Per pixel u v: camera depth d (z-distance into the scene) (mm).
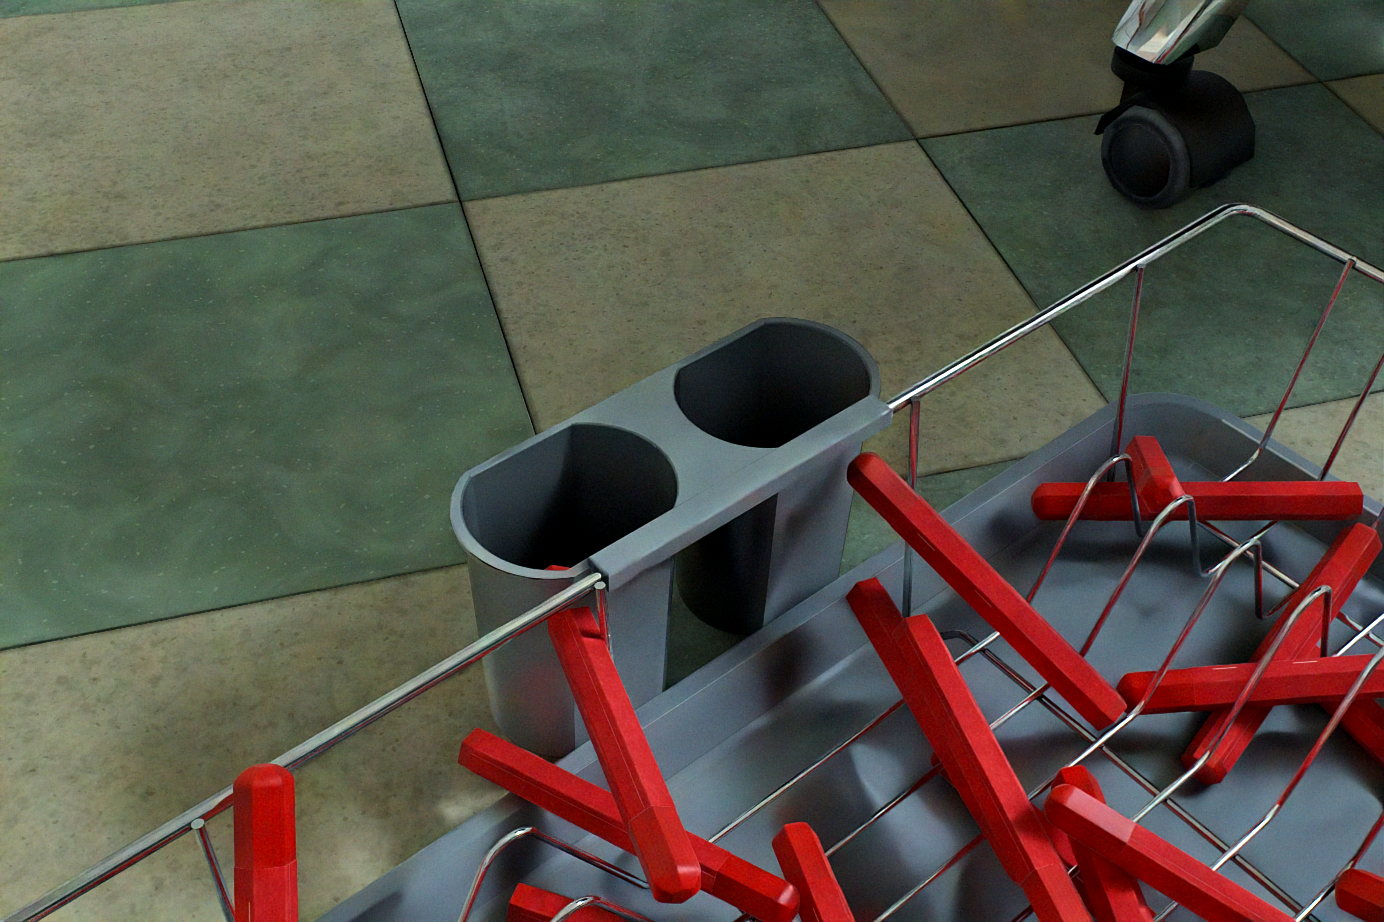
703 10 882
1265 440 590
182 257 699
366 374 644
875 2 894
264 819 363
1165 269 712
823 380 526
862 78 831
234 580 560
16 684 524
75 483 593
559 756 495
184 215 723
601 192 746
